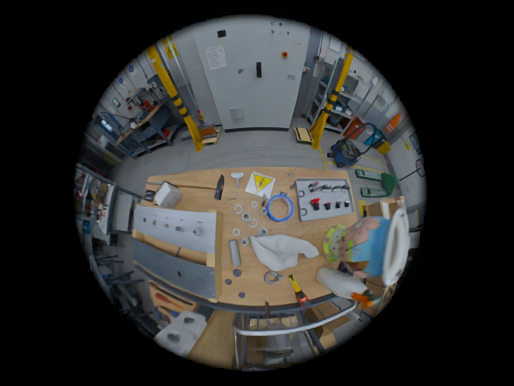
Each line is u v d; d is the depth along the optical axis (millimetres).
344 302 647
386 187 1027
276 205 383
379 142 1222
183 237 299
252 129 1694
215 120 1749
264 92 995
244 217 353
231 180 428
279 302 258
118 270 886
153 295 250
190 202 411
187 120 1203
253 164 1485
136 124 987
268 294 276
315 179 390
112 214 525
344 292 127
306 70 791
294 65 565
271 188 405
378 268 75
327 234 315
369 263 100
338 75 425
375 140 1252
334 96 705
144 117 953
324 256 302
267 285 290
